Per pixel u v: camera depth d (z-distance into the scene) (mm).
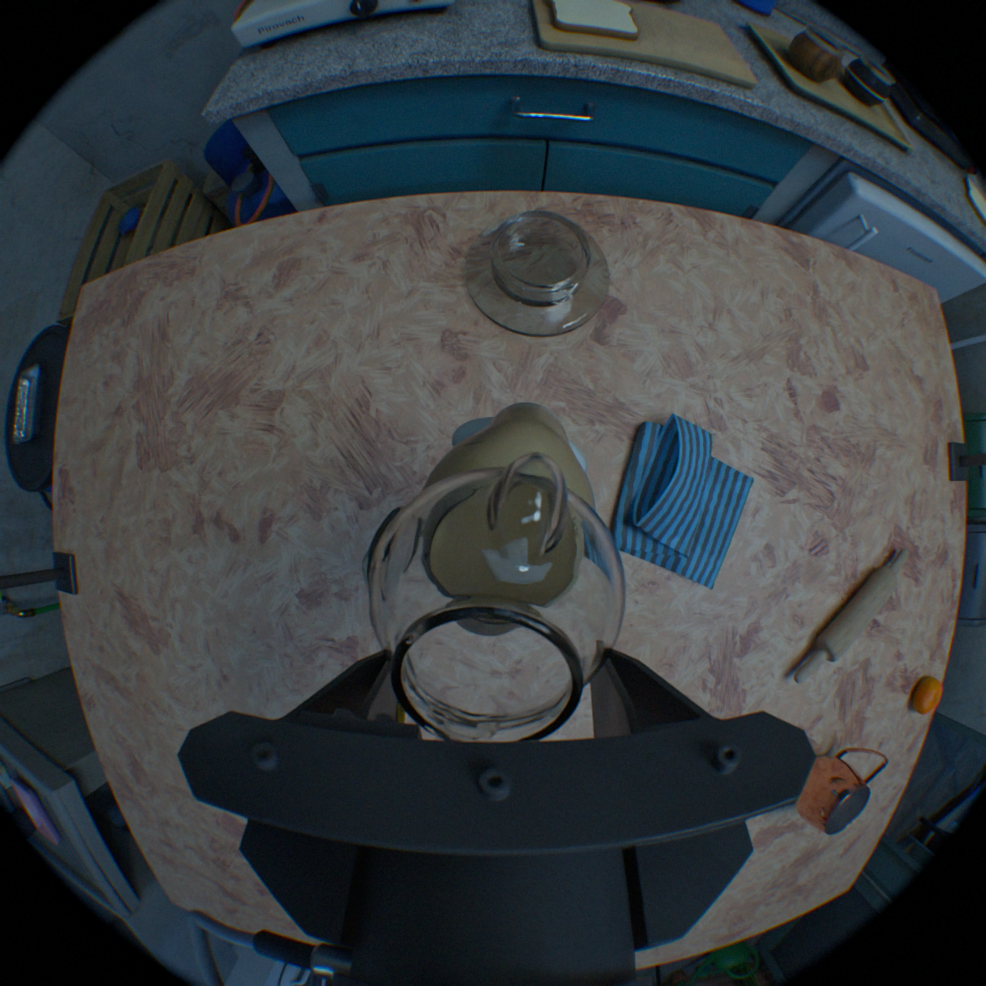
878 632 415
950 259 389
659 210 440
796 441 428
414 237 447
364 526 440
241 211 827
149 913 405
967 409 879
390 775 59
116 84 452
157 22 325
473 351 441
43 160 491
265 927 427
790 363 430
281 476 444
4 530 658
